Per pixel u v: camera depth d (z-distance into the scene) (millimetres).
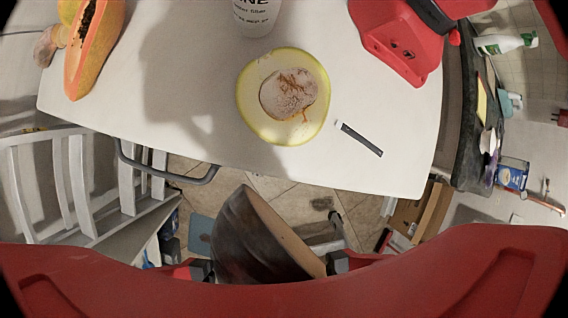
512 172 257
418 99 263
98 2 63
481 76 245
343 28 216
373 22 183
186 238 1082
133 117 183
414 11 123
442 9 89
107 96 164
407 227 1146
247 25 160
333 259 78
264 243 70
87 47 88
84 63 96
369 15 181
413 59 206
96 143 471
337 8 208
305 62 168
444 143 345
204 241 1105
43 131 105
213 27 184
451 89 319
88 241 262
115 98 169
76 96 111
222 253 78
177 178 228
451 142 323
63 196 211
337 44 219
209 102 204
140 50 166
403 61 228
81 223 263
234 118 213
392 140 263
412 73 240
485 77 255
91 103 156
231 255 73
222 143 215
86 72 109
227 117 211
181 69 188
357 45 224
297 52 165
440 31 124
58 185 192
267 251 67
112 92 166
